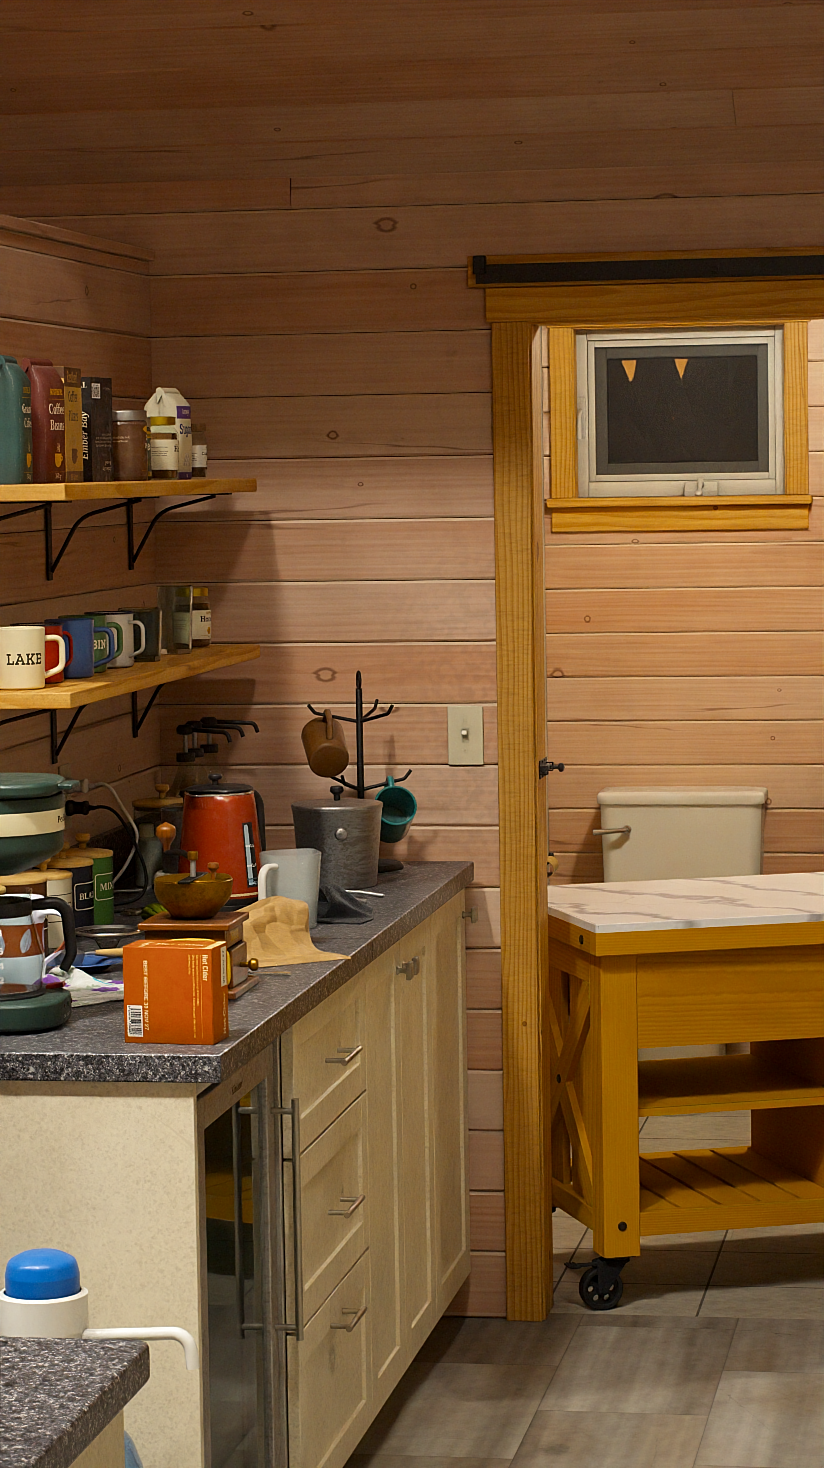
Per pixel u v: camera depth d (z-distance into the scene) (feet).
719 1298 22.873
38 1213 15.150
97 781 20.943
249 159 21.901
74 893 18.739
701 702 30.830
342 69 20.973
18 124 21.732
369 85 21.101
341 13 20.474
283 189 22.075
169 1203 15.046
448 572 22.091
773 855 30.832
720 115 21.130
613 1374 21.016
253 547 22.292
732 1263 23.861
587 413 31.017
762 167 21.557
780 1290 23.065
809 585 30.597
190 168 22.037
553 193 21.788
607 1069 22.403
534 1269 22.303
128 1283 15.106
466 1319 22.424
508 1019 22.202
